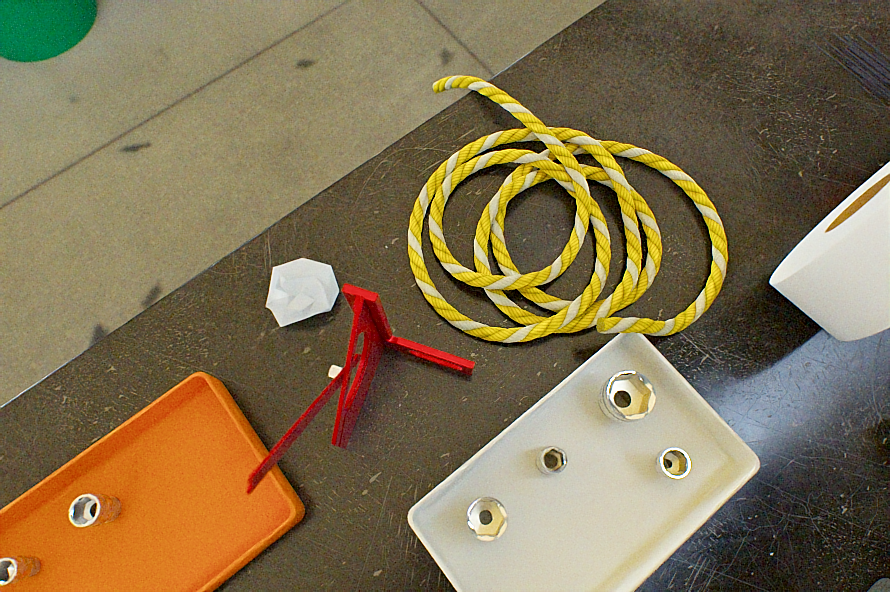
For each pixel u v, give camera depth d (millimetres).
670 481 383
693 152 471
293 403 405
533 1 1557
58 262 1311
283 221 453
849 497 382
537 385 408
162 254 1316
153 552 371
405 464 391
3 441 398
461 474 384
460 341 419
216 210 1353
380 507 382
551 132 453
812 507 380
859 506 380
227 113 1443
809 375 409
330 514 381
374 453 394
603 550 369
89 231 1337
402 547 374
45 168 1394
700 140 475
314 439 397
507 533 373
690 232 447
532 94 491
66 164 1398
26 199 1366
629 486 382
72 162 1399
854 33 511
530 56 505
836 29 512
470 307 428
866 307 331
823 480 385
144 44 1518
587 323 408
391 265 440
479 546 371
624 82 495
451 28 1528
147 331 424
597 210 442
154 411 383
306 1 1563
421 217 443
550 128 464
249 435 373
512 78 497
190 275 1298
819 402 403
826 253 331
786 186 460
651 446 391
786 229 447
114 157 1403
